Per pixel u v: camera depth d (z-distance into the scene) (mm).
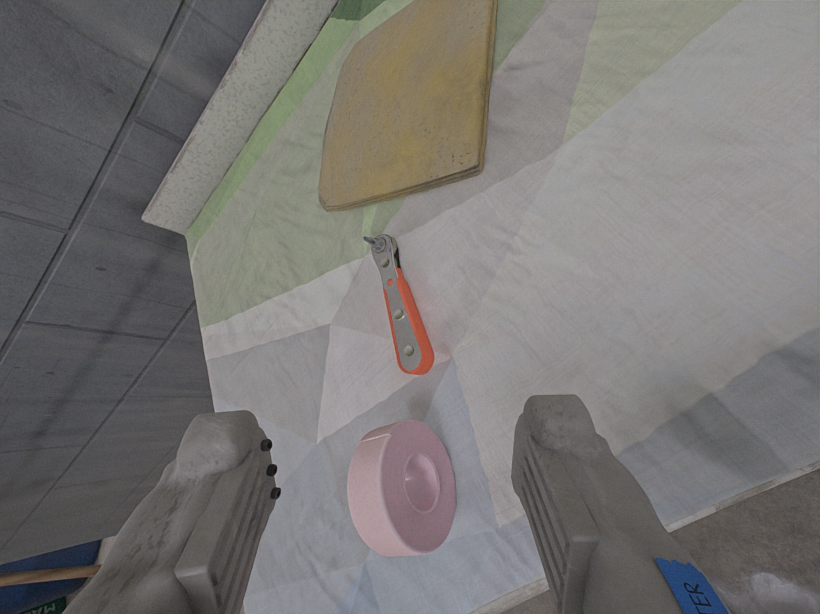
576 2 262
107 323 690
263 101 508
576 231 228
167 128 505
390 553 198
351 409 309
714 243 187
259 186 488
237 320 449
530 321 234
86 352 719
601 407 201
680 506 174
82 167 499
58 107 448
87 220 548
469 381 250
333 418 319
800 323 164
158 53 448
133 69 449
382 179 325
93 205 537
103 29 417
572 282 223
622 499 80
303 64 485
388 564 258
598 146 231
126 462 1050
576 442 92
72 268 590
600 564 68
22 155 468
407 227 313
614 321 206
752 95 191
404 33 345
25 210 510
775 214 176
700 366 180
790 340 164
